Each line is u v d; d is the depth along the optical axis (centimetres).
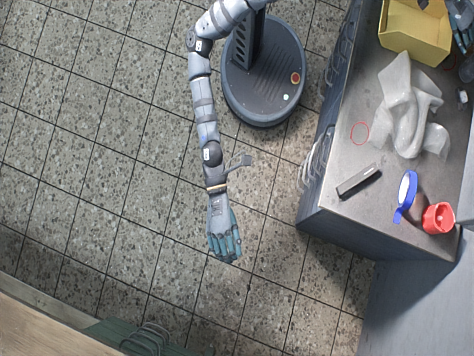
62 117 239.1
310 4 246.9
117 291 229.0
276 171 236.4
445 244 140.9
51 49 243.4
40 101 240.0
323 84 241.8
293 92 218.4
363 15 149.4
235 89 218.4
